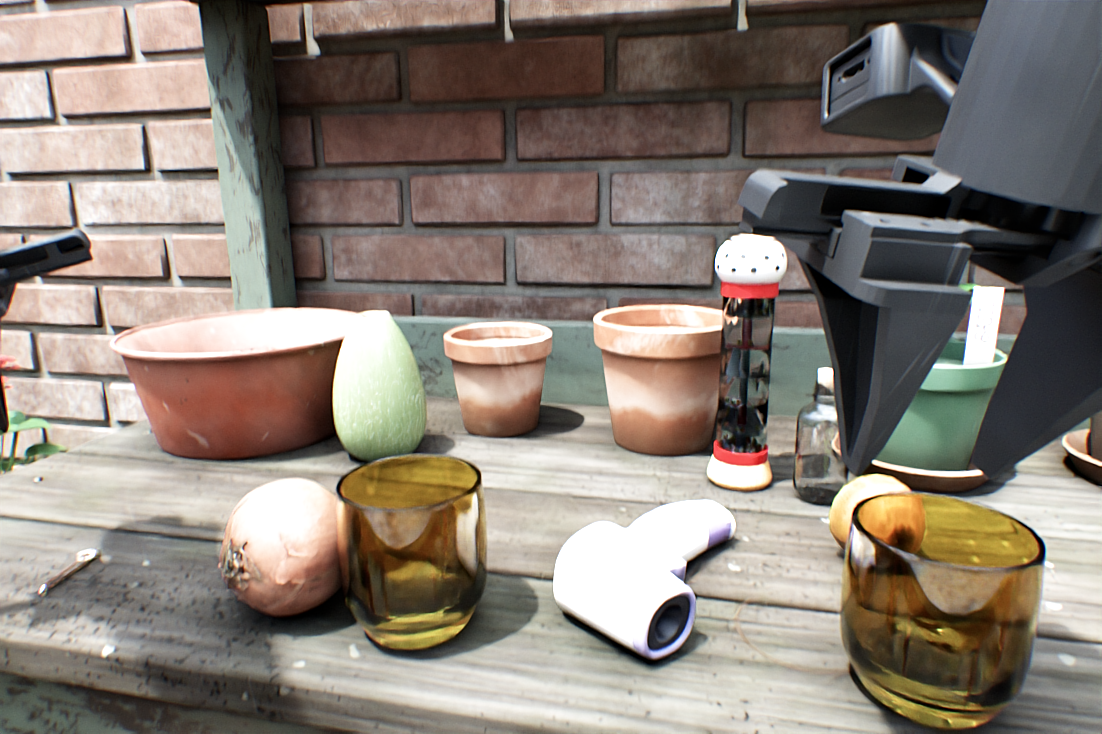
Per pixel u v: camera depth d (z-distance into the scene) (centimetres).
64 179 97.9
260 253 85.0
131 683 37.4
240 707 36.0
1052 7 17.0
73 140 95.2
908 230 17.8
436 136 83.7
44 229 100.7
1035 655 36.1
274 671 35.7
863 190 19.7
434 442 68.0
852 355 23.1
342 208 88.7
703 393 62.0
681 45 75.3
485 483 58.3
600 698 33.4
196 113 91.0
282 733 41.6
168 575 44.8
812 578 43.4
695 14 74.2
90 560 46.5
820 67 72.8
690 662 35.9
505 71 80.0
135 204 95.7
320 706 34.8
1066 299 22.9
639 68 76.8
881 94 24.1
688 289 81.8
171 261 97.1
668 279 81.3
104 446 68.2
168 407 62.3
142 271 97.6
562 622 39.4
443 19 80.2
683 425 62.4
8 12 93.8
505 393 67.2
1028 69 17.6
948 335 18.9
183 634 38.8
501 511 53.1
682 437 62.8
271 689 35.2
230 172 83.4
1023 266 20.0
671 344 59.0
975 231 18.9
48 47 92.8
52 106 95.3
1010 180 18.4
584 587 37.2
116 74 91.4
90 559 46.6
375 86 84.1
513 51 79.3
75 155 95.7
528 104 81.1
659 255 80.9
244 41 79.4
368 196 87.5
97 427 106.9
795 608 40.9
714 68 75.1
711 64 75.1
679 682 34.5
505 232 85.2
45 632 39.1
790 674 34.9
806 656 36.2
